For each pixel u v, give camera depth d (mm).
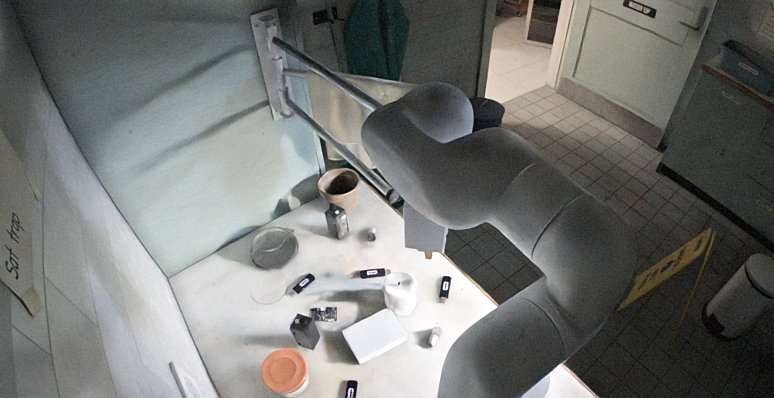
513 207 330
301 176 1054
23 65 397
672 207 2442
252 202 994
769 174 1960
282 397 759
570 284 306
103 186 694
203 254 981
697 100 2149
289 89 859
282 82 799
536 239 317
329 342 845
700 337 1812
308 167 1051
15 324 200
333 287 938
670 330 1846
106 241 550
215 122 791
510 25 4459
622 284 300
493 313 355
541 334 328
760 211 2112
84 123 589
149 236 835
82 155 613
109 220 629
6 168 270
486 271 2085
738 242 2250
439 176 336
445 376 367
